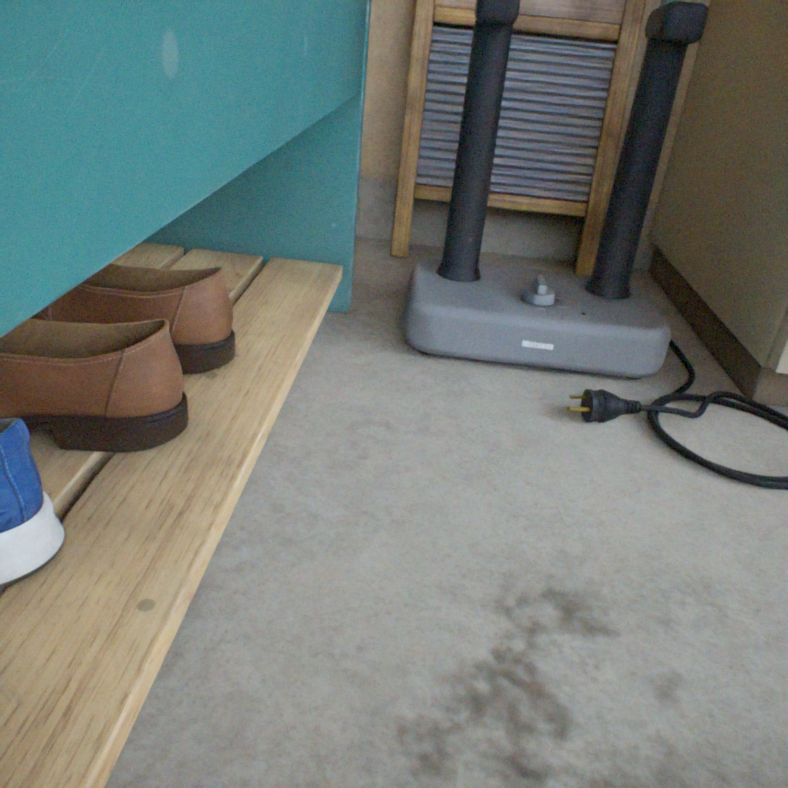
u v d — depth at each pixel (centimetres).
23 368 42.3
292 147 76.6
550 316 72.7
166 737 34.5
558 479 57.6
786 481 59.8
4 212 15.4
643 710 38.5
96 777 26.6
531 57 97.2
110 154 20.0
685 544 51.6
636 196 74.8
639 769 35.4
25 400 43.0
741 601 46.8
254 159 35.2
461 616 43.3
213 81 27.8
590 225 102.5
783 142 70.3
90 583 34.8
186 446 46.1
